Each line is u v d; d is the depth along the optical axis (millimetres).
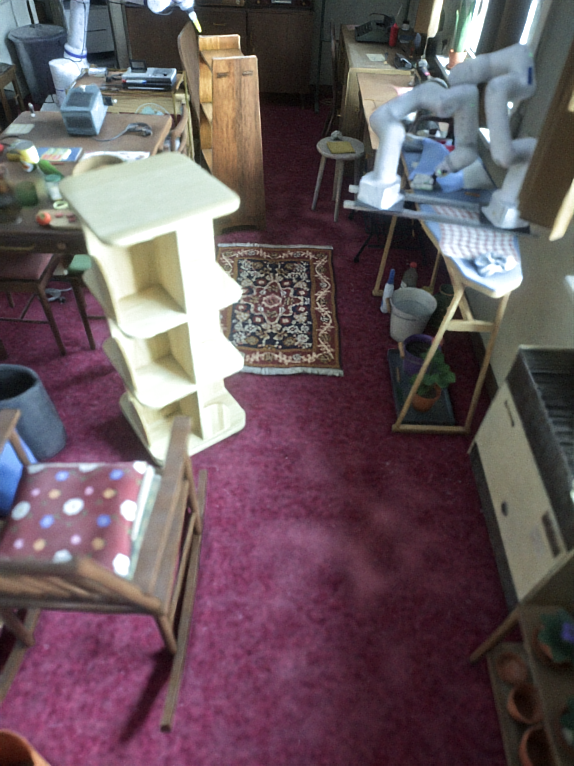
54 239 2013
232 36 2976
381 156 1856
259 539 1986
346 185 3933
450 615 1814
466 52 3060
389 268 3217
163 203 1495
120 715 1577
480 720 1597
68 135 2597
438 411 2445
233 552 1948
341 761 1516
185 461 1607
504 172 2452
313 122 4743
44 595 1292
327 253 3287
